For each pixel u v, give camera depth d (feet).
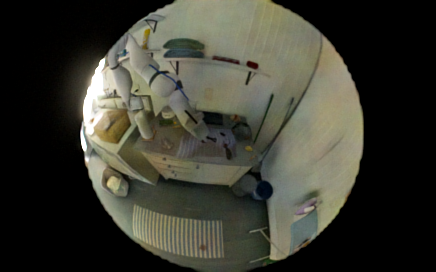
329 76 1.332
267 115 3.472
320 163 1.794
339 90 1.088
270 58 1.997
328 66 1.207
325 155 1.672
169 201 3.086
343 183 0.727
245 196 3.954
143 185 3.153
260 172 5.089
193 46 1.423
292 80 2.379
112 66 0.365
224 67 2.289
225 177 3.134
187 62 2.122
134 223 1.517
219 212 3.231
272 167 4.207
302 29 0.895
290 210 2.262
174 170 2.814
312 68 1.873
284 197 2.852
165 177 3.565
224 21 1.297
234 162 2.022
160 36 1.363
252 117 3.557
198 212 3.068
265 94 2.855
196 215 2.949
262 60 2.075
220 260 1.322
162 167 2.718
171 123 2.441
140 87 2.427
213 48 1.887
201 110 3.326
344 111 1.042
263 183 4.037
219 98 3.005
